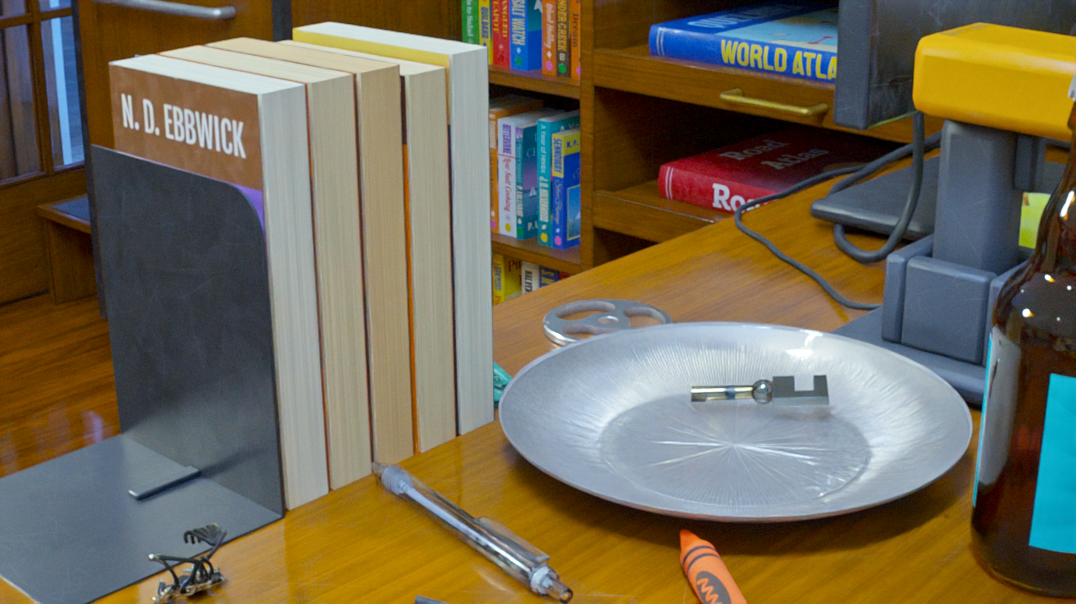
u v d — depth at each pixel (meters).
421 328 0.672
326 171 0.612
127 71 0.633
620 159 1.889
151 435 0.686
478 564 0.596
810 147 1.916
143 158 0.641
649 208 1.800
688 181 1.804
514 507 0.641
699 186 1.794
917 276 0.750
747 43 1.692
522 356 0.799
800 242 0.981
